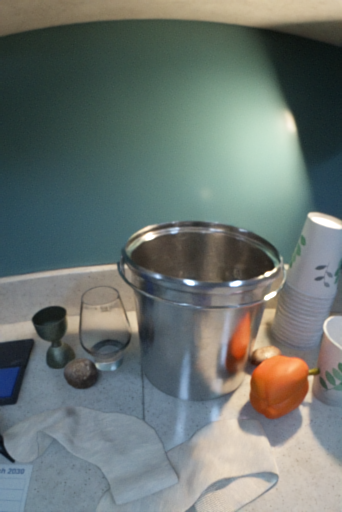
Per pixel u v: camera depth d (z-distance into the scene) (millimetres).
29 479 390
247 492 389
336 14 153
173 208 466
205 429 439
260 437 421
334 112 336
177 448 421
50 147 361
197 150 392
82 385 465
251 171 421
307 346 541
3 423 441
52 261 514
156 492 386
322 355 431
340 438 442
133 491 377
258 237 402
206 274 481
